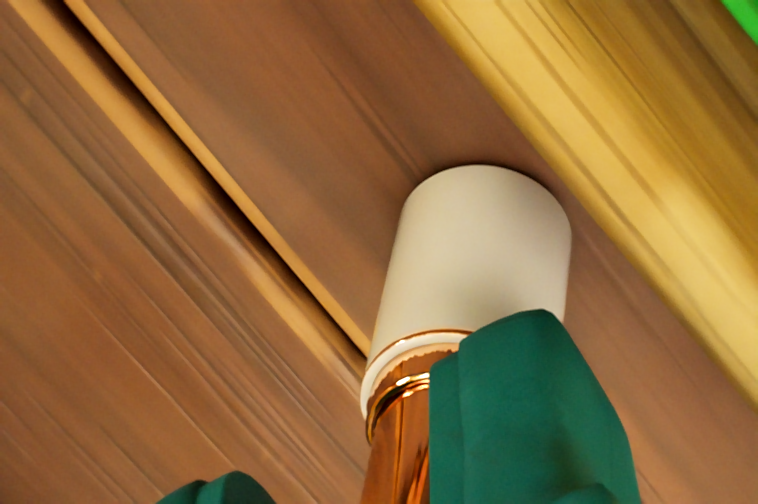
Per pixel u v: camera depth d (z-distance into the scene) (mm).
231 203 228
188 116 218
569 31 168
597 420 172
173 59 213
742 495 240
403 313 200
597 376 232
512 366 170
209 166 222
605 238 220
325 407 241
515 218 210
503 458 158
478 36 166
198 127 218
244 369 239
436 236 207
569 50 168
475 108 212
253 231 230
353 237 225
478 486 155
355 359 238
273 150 219
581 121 170
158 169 223
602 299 225
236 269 230
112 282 234
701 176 178
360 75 212
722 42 193
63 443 250
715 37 192
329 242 226
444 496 158
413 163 218
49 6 213
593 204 176
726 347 182
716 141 184
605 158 172
